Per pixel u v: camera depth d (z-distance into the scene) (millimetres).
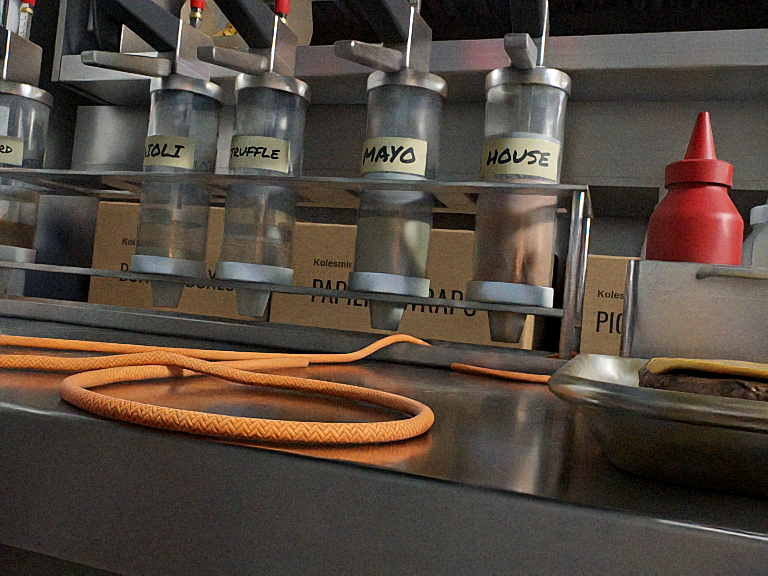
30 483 194
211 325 564
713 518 145
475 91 801
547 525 149
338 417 232
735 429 154
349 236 803
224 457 175
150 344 468
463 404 300
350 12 6899
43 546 191
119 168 992
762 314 408
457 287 753
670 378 206
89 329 565
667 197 456
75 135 1021
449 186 516
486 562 152
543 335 848
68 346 365
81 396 198
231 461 174
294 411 236
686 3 6145
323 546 165
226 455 175
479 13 6737
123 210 915
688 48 664
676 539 141
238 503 173
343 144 882
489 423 251
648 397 158
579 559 146
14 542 194
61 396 221
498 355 488
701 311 419
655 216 454
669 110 760
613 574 144
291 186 582
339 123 886
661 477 172
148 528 181
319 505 166
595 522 146
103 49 917
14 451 196
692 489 171
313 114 898
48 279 1043
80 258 1101
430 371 465
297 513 167
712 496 166
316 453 172
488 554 152
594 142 783
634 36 680
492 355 489
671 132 758
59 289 1065
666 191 522
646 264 431
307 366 414
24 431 196
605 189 796
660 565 141
